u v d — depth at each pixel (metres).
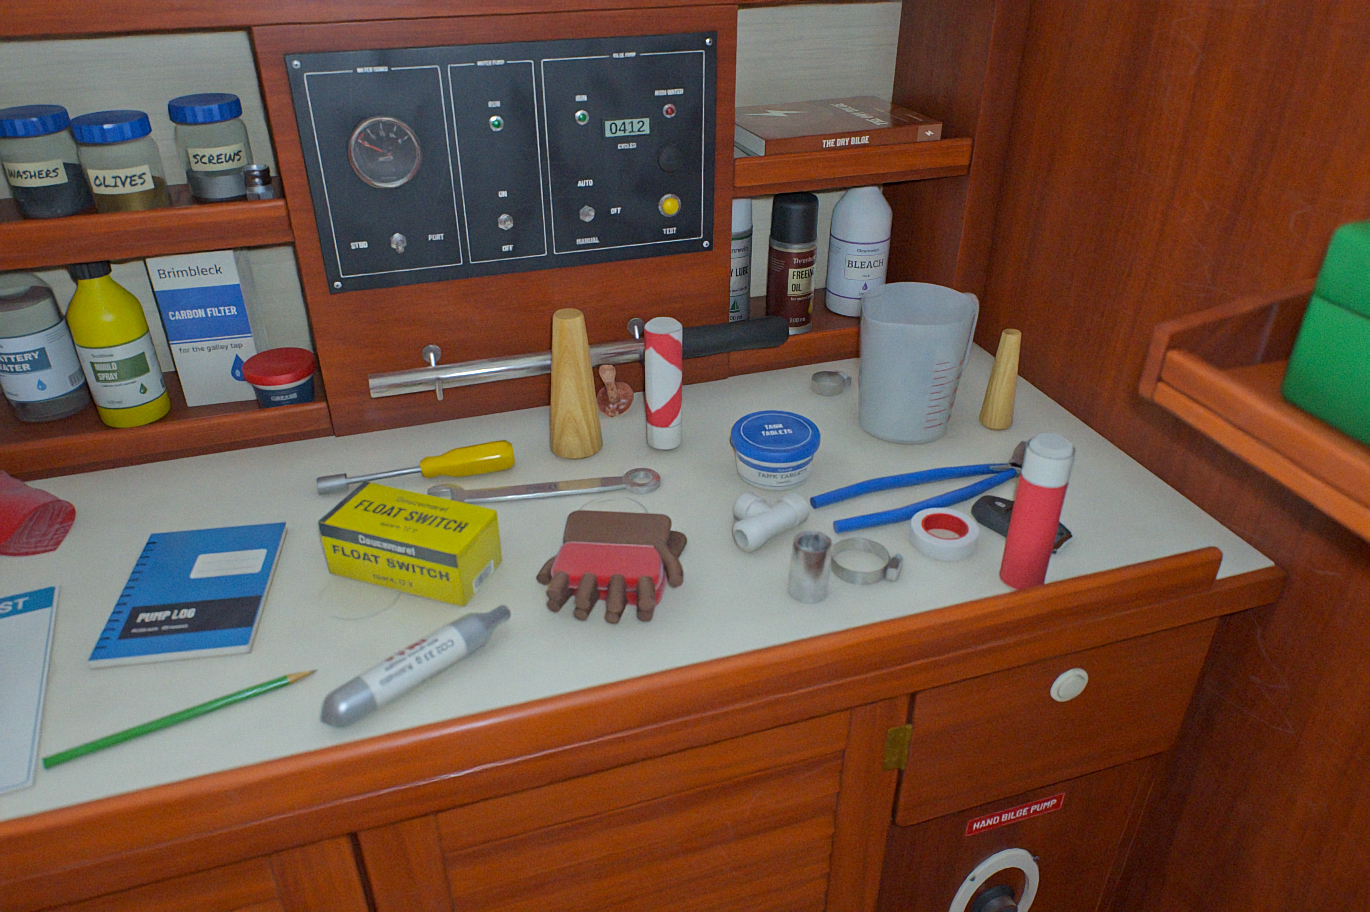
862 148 0.982
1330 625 0.752
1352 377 0.510
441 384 0.910
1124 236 0.891
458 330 0.942
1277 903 0.845
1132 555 0.798
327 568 0.785
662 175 0.926
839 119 1.038
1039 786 0.853
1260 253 0.758
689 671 0.638
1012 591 0.706
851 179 0.996
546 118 0.868
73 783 0.605
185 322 0.944
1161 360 0.573
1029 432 0.966
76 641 0.713
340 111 0.815
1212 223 0.796
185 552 0.789
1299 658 0.783
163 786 0.559
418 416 0.973
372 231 0.870
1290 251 0.733
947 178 1.071
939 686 0.743
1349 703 0.747
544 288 0.948
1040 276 1.012
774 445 0.862
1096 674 0.797
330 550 0.763
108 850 0.560
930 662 0.699
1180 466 0.871
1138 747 0.871
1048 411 1.002
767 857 0.792
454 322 0.937
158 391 0.954
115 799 0.552
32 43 0.878
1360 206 0.676
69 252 0.811
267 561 0.779
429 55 0.815
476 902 0.710
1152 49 0.826
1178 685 0.842
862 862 0.827
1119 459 0.923
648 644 0.710
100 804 0.549
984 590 0.761
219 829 0.578
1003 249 1.063
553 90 0.858
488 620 0.702
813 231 1.079
